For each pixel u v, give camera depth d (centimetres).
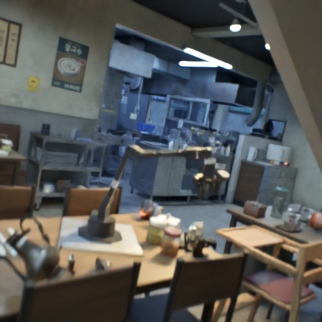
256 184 605.1
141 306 157.2
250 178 614.9
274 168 616.9
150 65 638.0
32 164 428.3
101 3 442.3
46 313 89.6
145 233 177.6
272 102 734.4
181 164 549.7
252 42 561.9
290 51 71.0
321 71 81.3
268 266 212.5
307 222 269.4
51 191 408.2
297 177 682.1
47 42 408.8
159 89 921.3
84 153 472.3
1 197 164.7
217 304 203.6
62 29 417.0
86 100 457.7
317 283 227.8
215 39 589.8
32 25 393.9
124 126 1059.9
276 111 726.0
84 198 192.2
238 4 406.3
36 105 416.2
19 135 410.5
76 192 187.8
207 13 461.2
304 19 71.8
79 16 427.2
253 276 191.6
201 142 797.6
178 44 539.4
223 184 634.5
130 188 599.0
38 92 414.5
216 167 610.5
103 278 100.3
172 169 539.0
